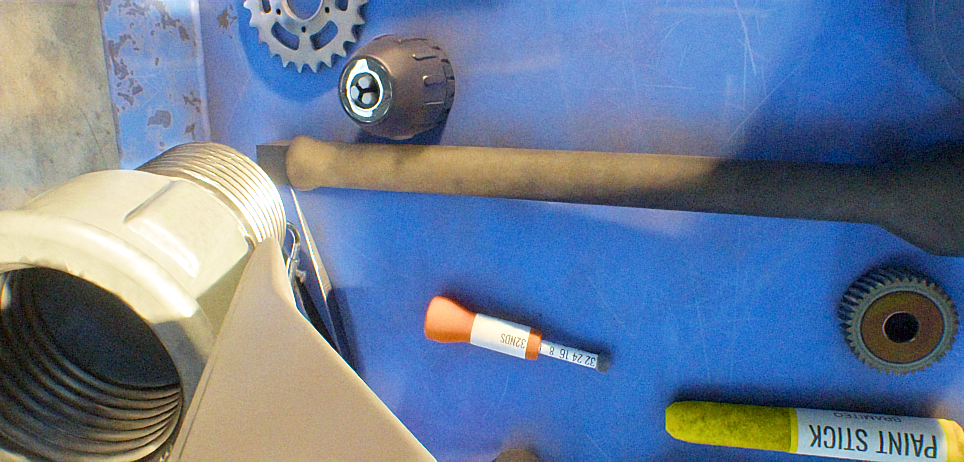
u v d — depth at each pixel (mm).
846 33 221
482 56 265
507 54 262
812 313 250
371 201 301
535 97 263
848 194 209
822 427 246
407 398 325
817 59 226
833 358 252
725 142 244
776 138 238
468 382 310
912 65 218
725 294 259
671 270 264
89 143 1445
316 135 301
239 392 55
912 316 232
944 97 217
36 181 1534
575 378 291
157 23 283
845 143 231
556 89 259
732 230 252
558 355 281
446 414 320
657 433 285
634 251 267
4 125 1519
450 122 278
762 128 238
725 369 268
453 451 324
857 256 239
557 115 262
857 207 210
